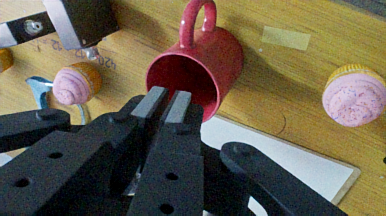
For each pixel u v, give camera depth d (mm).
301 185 68
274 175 70
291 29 305
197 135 84
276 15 303
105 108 473
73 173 51
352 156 357
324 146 364
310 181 396
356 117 272
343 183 378
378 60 291
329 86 287
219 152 87
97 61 426
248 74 350
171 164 58
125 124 82
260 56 333
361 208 393
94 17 339
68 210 50
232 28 328
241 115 384
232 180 75
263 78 346
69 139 61
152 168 56
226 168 76
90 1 335
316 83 326
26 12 426
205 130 416
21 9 427
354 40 289
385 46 282
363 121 272
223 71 275
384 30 276
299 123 360
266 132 384
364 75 271
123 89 436
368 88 264
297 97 343
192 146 77
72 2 311
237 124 391
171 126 86
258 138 390
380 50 286
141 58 395
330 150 364
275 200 62
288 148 381
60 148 57
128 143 79
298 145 374
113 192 83
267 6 302
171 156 61
